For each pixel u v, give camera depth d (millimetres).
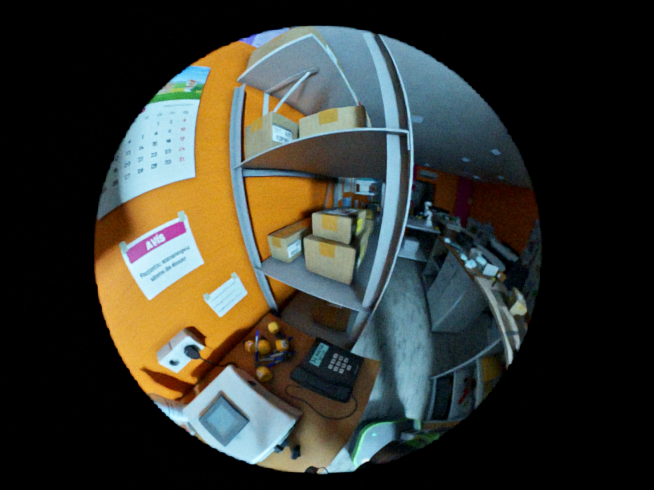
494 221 1271
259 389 189
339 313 526
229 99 132
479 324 626
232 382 165
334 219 307
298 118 412
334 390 211
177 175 137
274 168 387
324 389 213
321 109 383
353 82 530
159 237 136
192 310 226
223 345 318
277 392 227
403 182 135
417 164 3378
